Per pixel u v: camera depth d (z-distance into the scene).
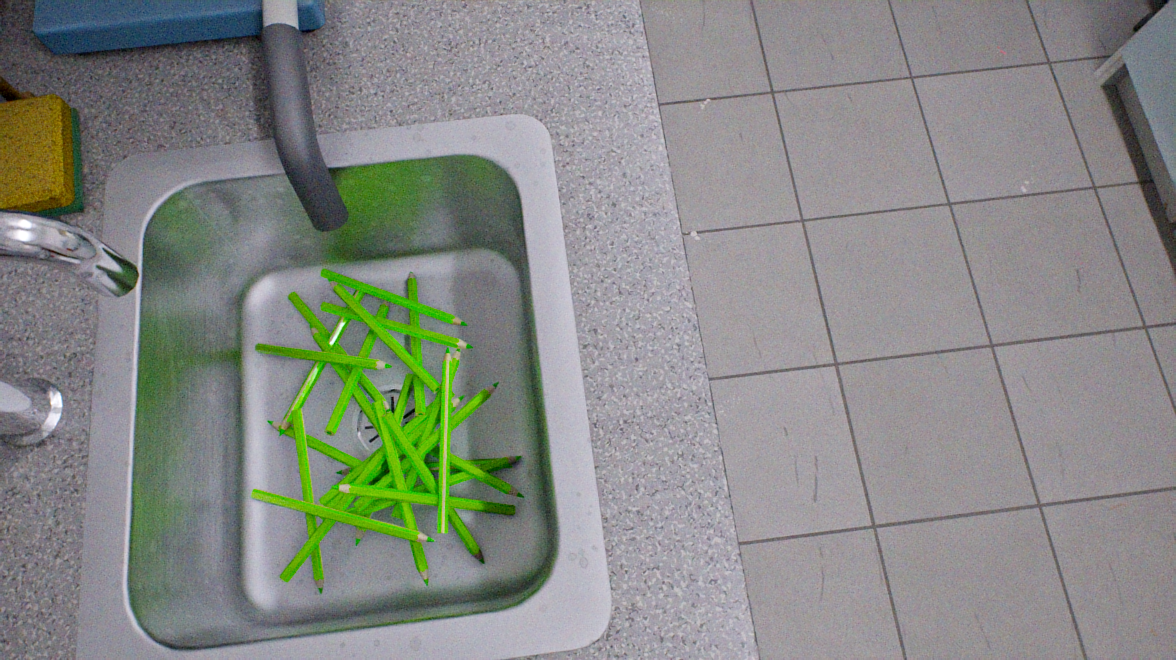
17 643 0.518
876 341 1.524
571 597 0.524
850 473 1.447
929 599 1.379
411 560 0.707
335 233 0.730
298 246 0.746
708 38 1.739
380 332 0.726
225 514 0.687
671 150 1.653
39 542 0.537
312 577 0.703
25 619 0.522
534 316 0.588
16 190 0.583
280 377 0.759
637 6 0.672
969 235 1.593
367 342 0.737
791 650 1.354
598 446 0.557
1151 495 1.434
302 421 0.675
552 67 0.654
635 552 0.535
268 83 0.586
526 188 0.618
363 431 0.754
